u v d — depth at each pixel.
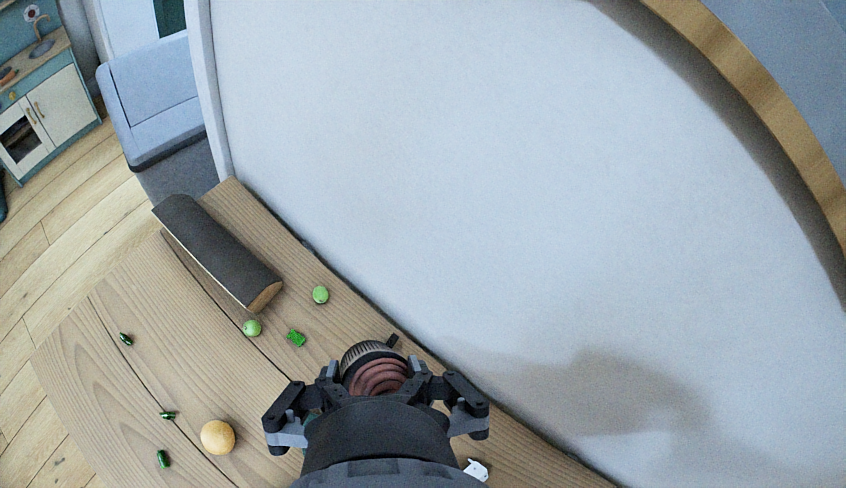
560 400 0.442
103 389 0.340
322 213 0.498
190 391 0.403
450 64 0.225
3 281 0.735
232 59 0.384
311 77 0.318
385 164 0.339
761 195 0.143
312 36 0.280
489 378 0.529
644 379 0.306
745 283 0.178
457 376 0.226
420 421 0.139
